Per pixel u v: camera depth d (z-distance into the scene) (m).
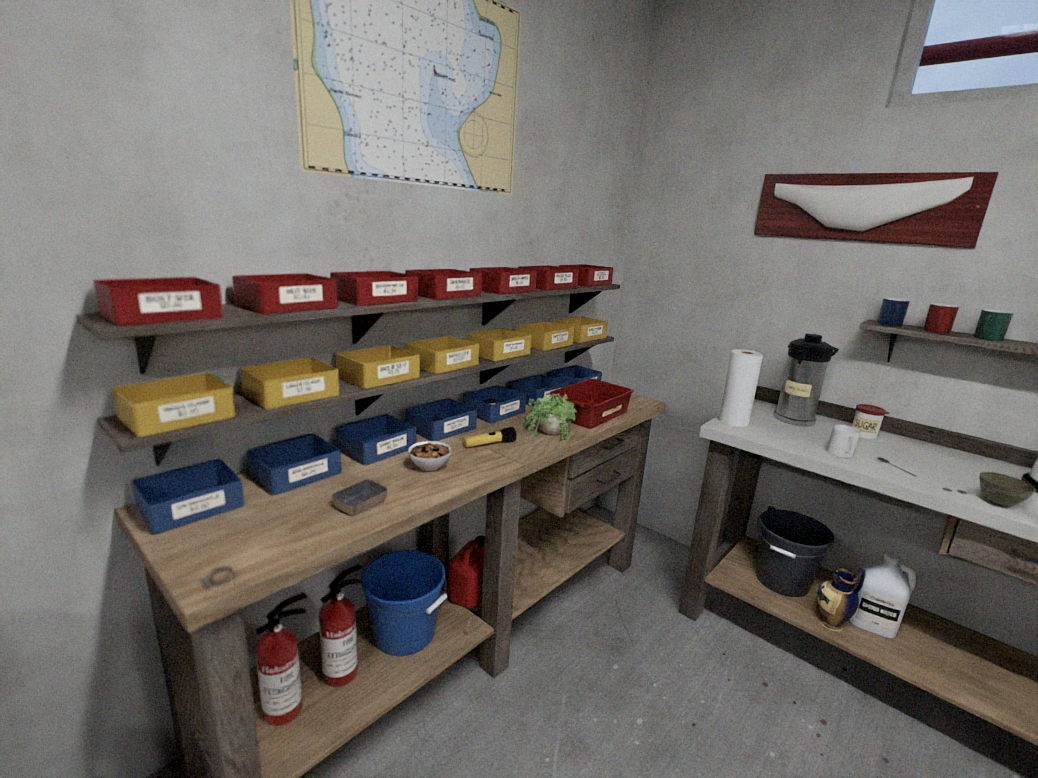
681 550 2.752
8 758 1.258
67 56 1.038
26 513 1.168
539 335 2.094
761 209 2.226
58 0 1.010
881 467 1.744
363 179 1.559
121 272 1.187
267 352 1.476
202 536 1.205
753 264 2.307
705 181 2.377
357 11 1.424
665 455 2.781
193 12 1.167
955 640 1.927
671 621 2.249
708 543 2.143
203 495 1.254
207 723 1.175
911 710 1.889
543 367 2.441
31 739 1.284
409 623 1.658
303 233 1.467
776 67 2.108
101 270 1.160
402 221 1.693
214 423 1.223
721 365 2.488
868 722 1.831
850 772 1.655
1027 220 1.717
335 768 1.576
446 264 1.869
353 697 1.558
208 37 1.198
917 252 1.921
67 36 1.031
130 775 1.486
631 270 2.710
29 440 1.141
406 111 1.604
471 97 1.768
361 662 1.681
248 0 1.237
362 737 1.673
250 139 1.312
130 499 1.313
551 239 2.258
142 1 1.100
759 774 1.632
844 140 2.004
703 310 2.496
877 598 1.898
